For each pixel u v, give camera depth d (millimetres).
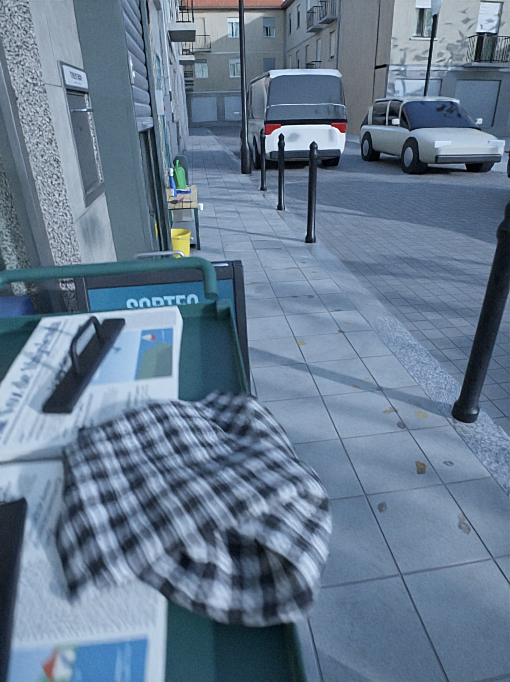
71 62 1438
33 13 1094
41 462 381
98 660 224
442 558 1264
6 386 461
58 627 240
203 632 262
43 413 414
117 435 363
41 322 602
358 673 1003
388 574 1227
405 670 1004
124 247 1954
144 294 1115
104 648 230
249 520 279
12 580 254
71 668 221
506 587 1175
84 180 1551
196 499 285
